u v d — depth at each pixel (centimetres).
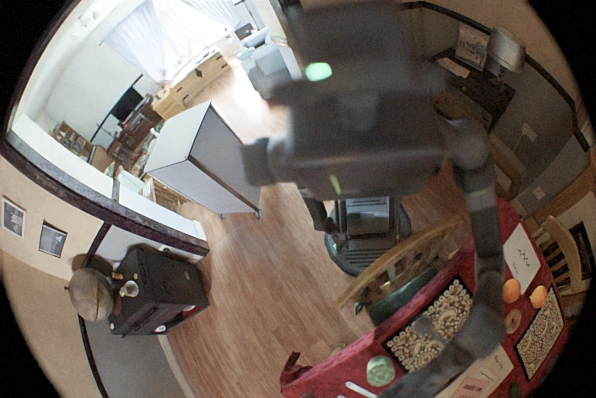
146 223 113.8
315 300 130.3
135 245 116.5
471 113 116.0
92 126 255.6
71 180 61.9
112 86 238.3
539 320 24.2
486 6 39.0
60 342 40.6
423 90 15.0
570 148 26.5
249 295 145.9
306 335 122.1
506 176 105.4
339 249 110.6
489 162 27.7
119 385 64.7
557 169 42.7
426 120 28.6
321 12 12.3
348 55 14.1
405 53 12.6
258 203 162.2
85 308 66.6
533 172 74.9
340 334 115.8
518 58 39.0
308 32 13.6
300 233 152.4
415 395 19.7
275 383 111.9
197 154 100.4
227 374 123.3
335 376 49.2
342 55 14.2
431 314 47.5
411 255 59.2
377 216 102.7
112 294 94.9
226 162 125.0
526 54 37.3
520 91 62.8
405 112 30.1
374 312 76.0
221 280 158.1
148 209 125.9
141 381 87.0
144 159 291.5
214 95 281.9
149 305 96.3
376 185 41.8
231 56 337.4
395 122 30.3
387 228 100.8
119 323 94.6
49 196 49.9
